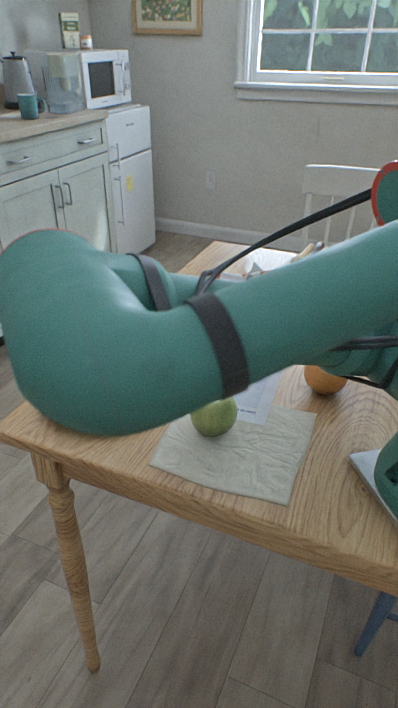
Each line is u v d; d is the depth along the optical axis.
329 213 0.599
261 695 1.147
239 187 3.411
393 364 0.584
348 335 0.389
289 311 0.360
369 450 0.727
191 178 3.516
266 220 3.448
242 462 0.705
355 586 1.369
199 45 3.080
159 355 0.336
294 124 3.082
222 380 0.353
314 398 0.829
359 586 1.369
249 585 1.369
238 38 2.963
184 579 1.383
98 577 1.388
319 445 0.735
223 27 2.981
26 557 1.441
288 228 0.585
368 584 0.668
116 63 2.825
